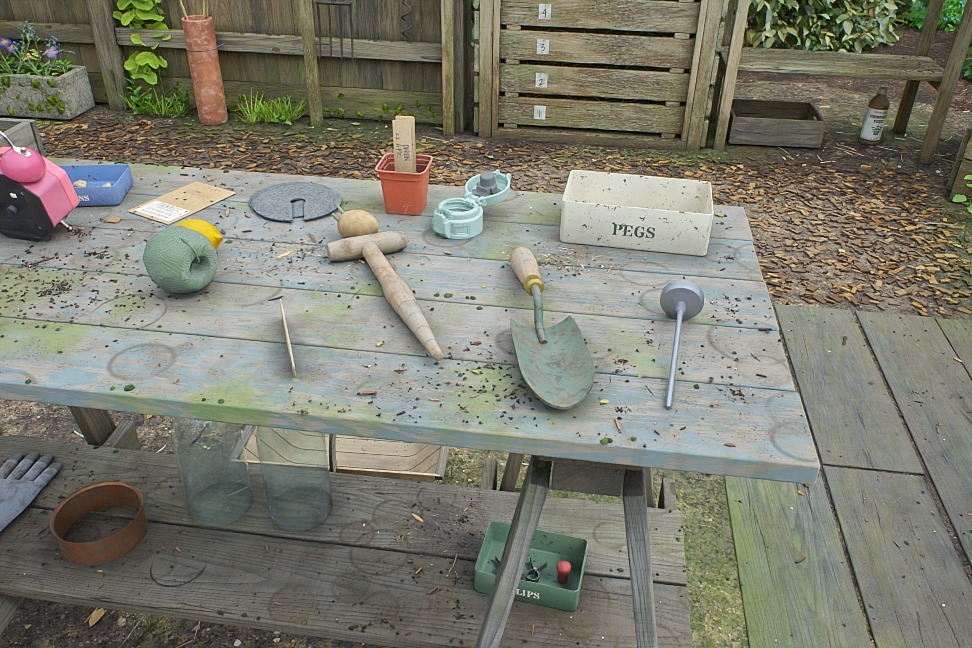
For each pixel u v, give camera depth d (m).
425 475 1.656
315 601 1.159
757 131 3.593
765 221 2.974
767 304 0.947
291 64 3.762
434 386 0.802
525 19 3.397
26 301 0.923
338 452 1.840
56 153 3.433
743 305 0.944
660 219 1.027
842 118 3.992
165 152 3.449
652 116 3.538
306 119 3.833
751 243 1.080
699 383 0.814
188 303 0.926
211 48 3.602
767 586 1.573
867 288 2.580
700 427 0.755
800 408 0.782
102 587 1.173
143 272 0.985
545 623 1.132
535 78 3.521
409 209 1.129
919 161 3.500
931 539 1.682
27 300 0.925
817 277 2.635
